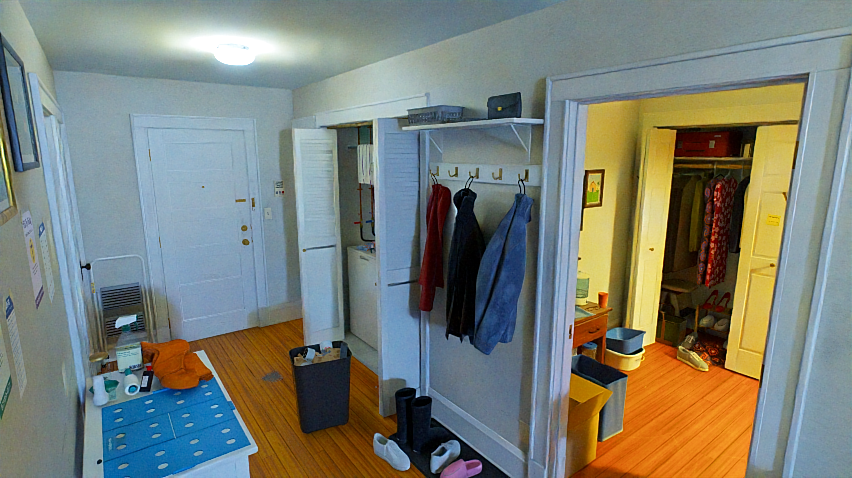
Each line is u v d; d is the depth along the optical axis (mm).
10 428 830
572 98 1893
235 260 4433
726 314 4074
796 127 3158
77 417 1899
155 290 4027
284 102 4476
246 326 4587
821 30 1233
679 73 1546
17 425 884
